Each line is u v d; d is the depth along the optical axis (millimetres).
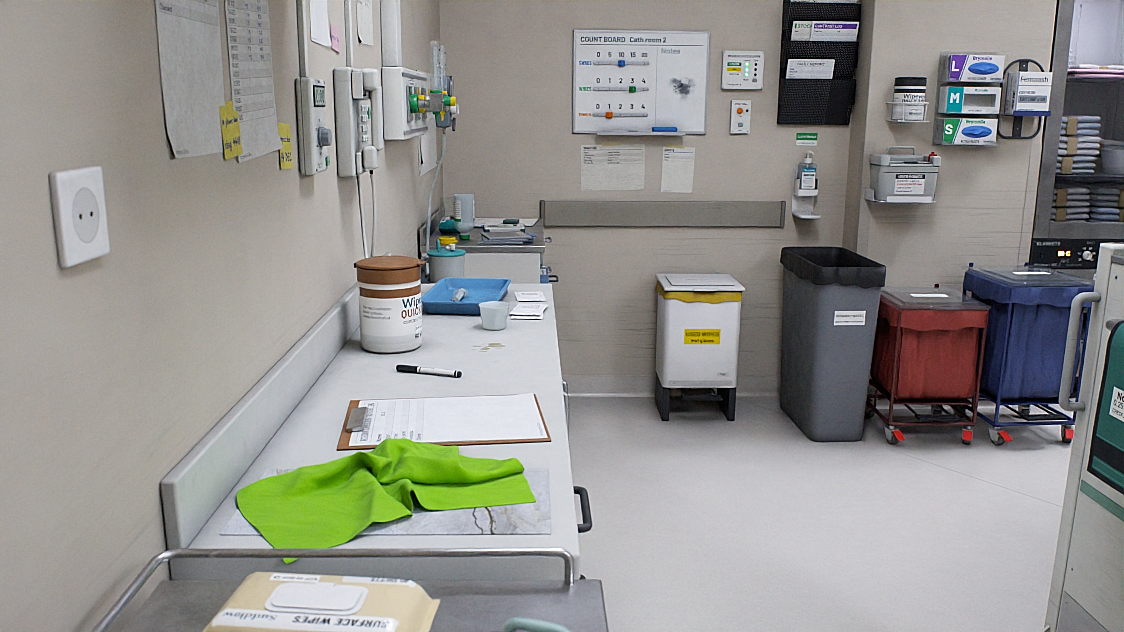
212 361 1169
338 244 1935
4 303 701
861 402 3801
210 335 1161
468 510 1131
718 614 2533
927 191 3904
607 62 4070
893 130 3993
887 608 2559
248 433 1254
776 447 3781
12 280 712
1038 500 3264
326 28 1808
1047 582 2693
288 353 1510
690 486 3391
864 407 3817
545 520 1105
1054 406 4300
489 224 3798
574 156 4182
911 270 4139
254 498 1149
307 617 772
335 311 1822
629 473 3510
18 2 716
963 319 3677
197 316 1116
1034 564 2802
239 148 1267
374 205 1962
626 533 3016
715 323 3980
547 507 1141
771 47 4094
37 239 749
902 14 3882
